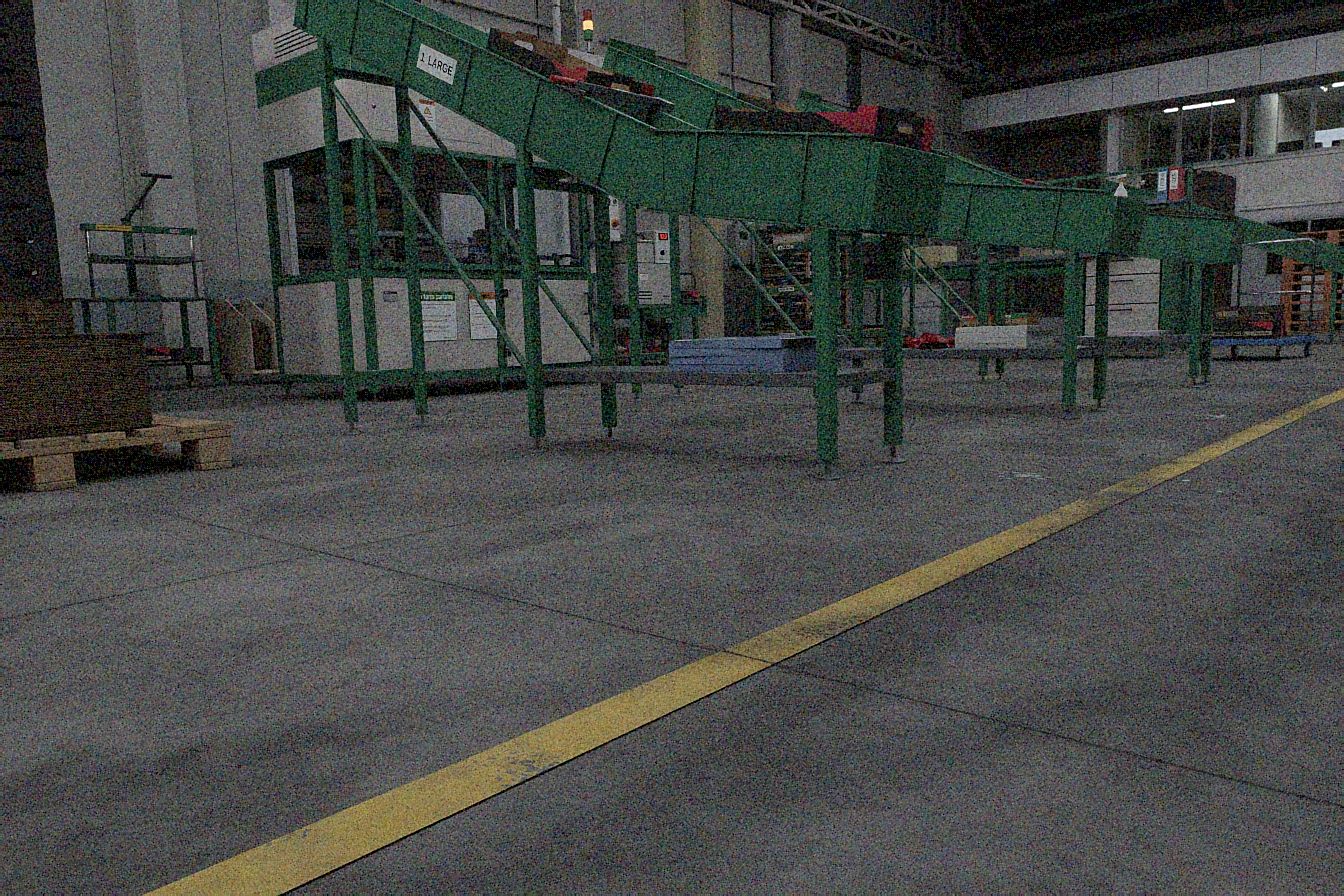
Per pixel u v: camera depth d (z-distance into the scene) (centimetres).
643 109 319.5
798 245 1041.2
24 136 485.6
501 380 649.0
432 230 354.2
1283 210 2047.8
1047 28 2254.7
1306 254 1023.5
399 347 591.1
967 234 399.9
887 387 277.8
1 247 481.8
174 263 817.2
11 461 315.6
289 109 603.4
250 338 834.2
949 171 584.1
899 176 244.4
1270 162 2050.9
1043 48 2272.4
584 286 696.0
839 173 243.4
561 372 322.1
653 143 281.4
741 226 1766.3
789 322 460.9
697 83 479.7
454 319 618.4
